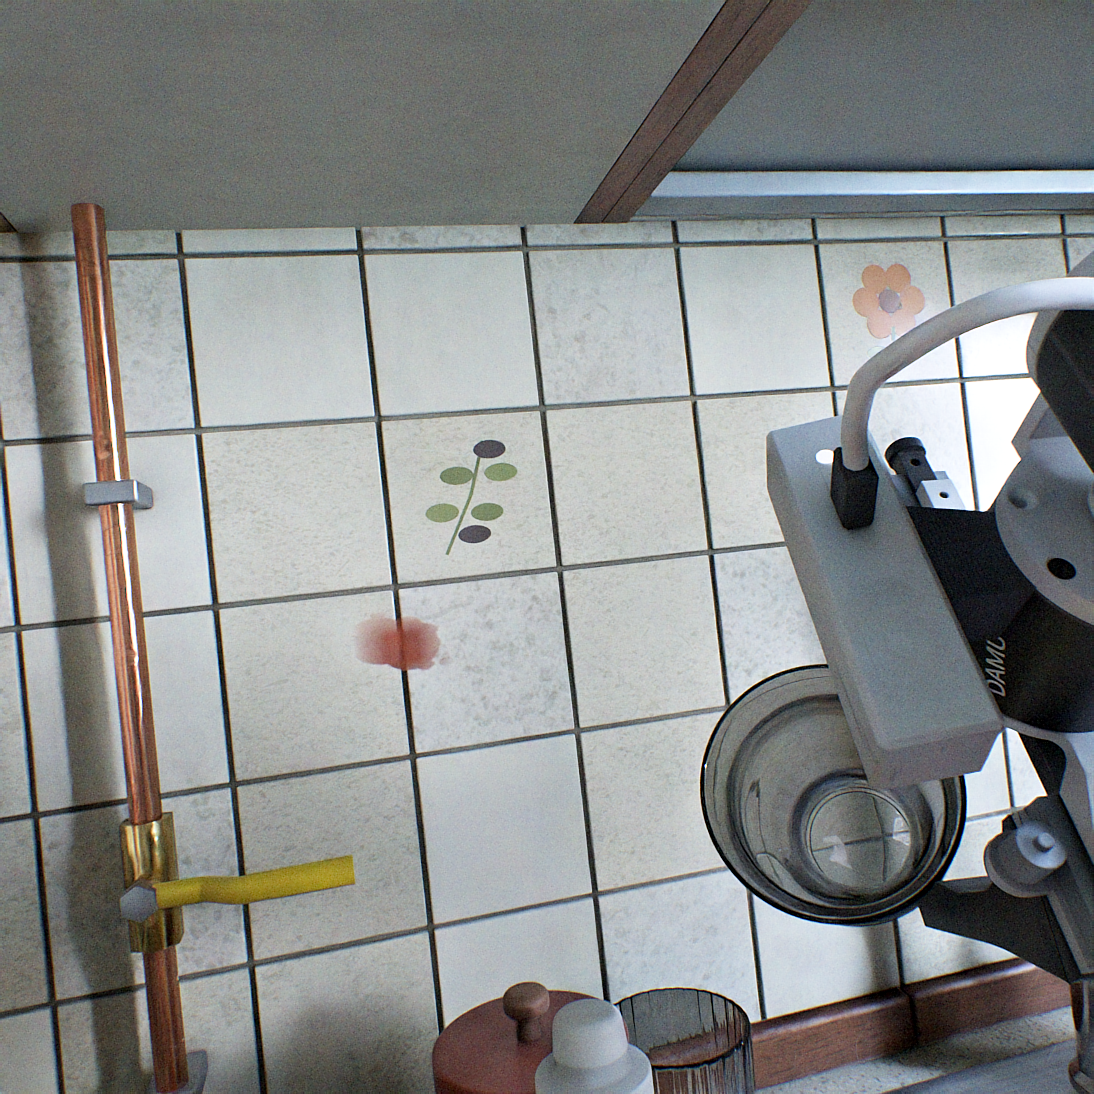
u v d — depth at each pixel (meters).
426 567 0.537
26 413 0.490
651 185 0.522
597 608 0.561
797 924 0.582
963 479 0.628
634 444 0.572
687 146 0.476
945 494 0.294
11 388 0.489
